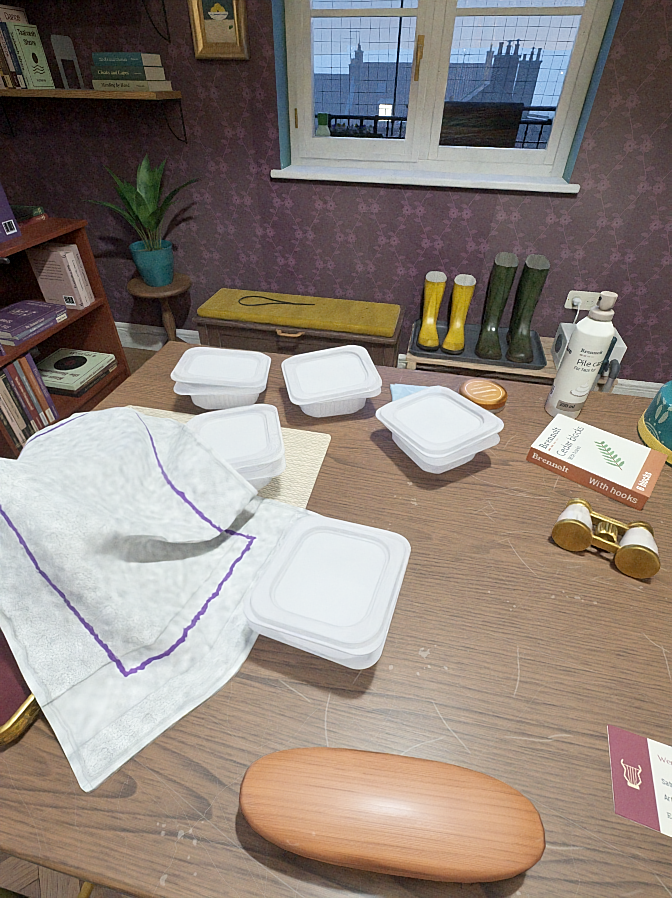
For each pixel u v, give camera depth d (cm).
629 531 47.4
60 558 33.2
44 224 188.9
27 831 30.0
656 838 30.0
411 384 74.2
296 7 173.8
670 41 148.2
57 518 33.1
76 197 225.4
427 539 49.3
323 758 29.2
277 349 211.4
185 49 178.0
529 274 186.0
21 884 92.6
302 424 65.4
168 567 42.6
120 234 232.6
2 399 172.0
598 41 162.6
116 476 45.0
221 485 47.6
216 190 208.7
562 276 199.4
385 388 73.2
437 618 42.1
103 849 29.3
